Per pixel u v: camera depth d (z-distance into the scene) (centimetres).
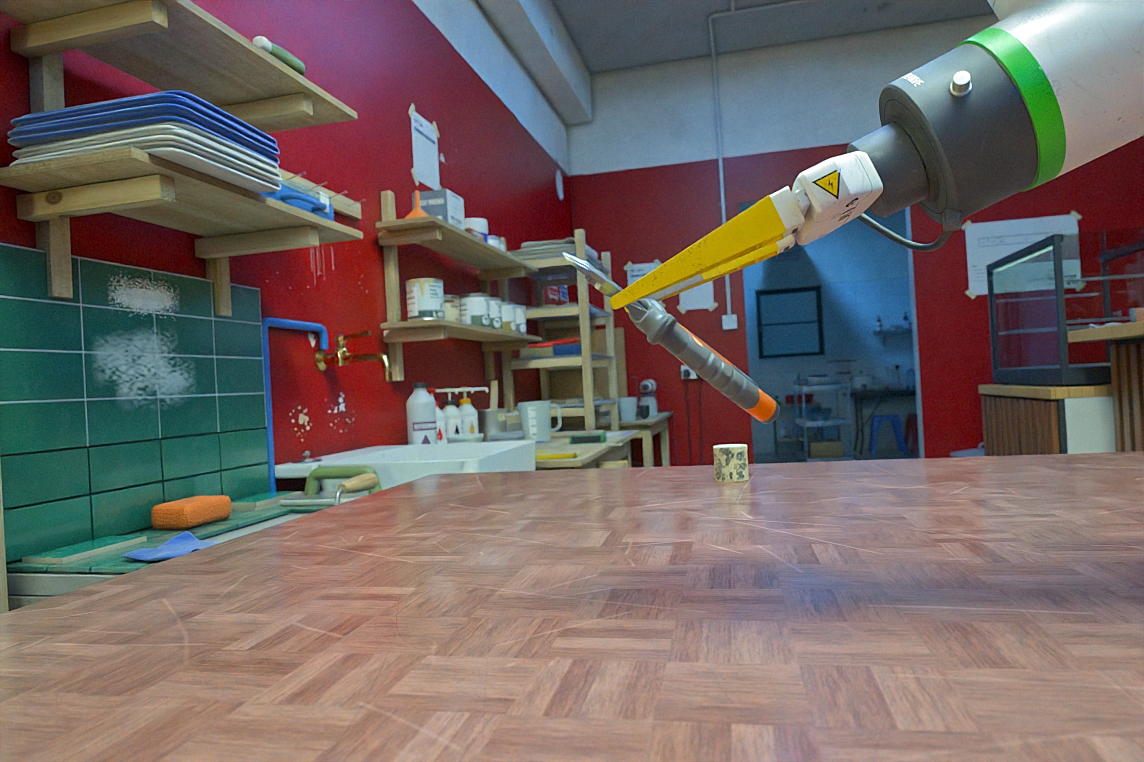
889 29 439.0
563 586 55.0
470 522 83.9
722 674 37.0
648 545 67.1
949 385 432.5
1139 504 72.5
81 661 43.8
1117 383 251.0
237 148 112.1
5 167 102.1
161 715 35.6
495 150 337.6
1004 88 41.7
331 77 201.7
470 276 297.6
